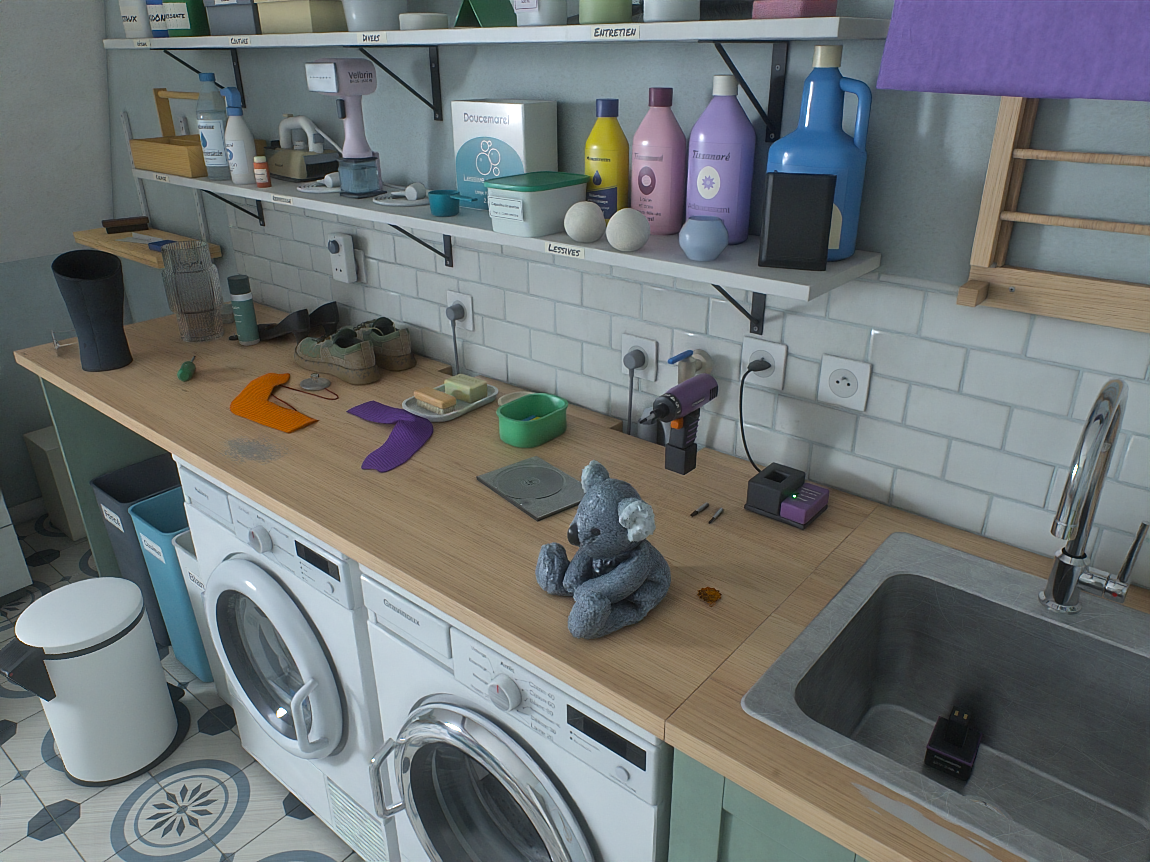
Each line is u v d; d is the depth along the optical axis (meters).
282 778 1.946
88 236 2.695
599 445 1.617
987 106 1.109
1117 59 0.745
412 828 1.451
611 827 1.129
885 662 1.272
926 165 1.183
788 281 1.113
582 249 1.320
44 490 3.015
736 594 1.172
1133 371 1.099
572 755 1.134
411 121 1.843
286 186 1.934
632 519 1.047
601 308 1.661
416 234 1.956
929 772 1.181
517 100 1.596
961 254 1.192
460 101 1.567
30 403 3.032
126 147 2.783
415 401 1.804
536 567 1.179
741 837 0.975
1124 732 1.090
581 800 1.155
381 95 1.879
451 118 1.760
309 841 1.842
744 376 1.412
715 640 1.081
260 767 2.034
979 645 1.185
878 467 1.384
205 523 1.730
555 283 1.720
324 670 1.535
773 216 1.152
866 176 1.242
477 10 1.411
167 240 2.539
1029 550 1.268
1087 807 1.125
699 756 0.934
